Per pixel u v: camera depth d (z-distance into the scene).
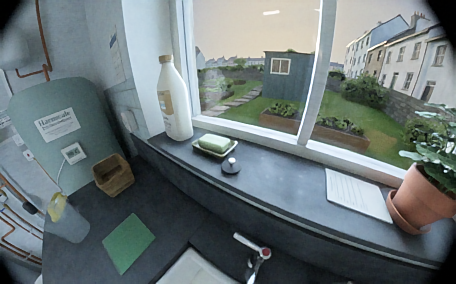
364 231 0.115
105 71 0.506
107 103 0.837
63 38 0.383
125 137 0.843
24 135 0.228
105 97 0.803
